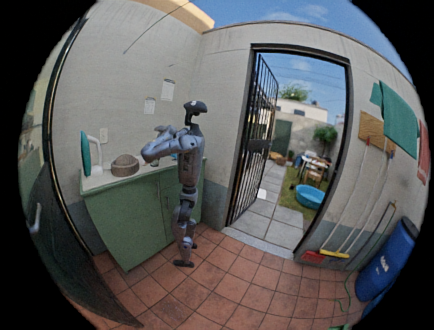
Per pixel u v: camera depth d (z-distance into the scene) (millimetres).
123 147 851
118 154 823
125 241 616
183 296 619
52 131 240
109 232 506
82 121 469
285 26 624
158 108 1042
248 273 927
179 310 480
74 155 465
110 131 709
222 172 1279
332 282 609
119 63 537
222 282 817
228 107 1114
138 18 377
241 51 917
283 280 817
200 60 1143
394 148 363
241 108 1066
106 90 557
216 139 1241
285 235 1454
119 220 577
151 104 961
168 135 617
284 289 714
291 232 1508
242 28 824
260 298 654
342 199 750
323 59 658
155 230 872
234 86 1041
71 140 420
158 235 909
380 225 477
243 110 1113
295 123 5592
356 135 617
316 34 510
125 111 771
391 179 417
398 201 328
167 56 867
